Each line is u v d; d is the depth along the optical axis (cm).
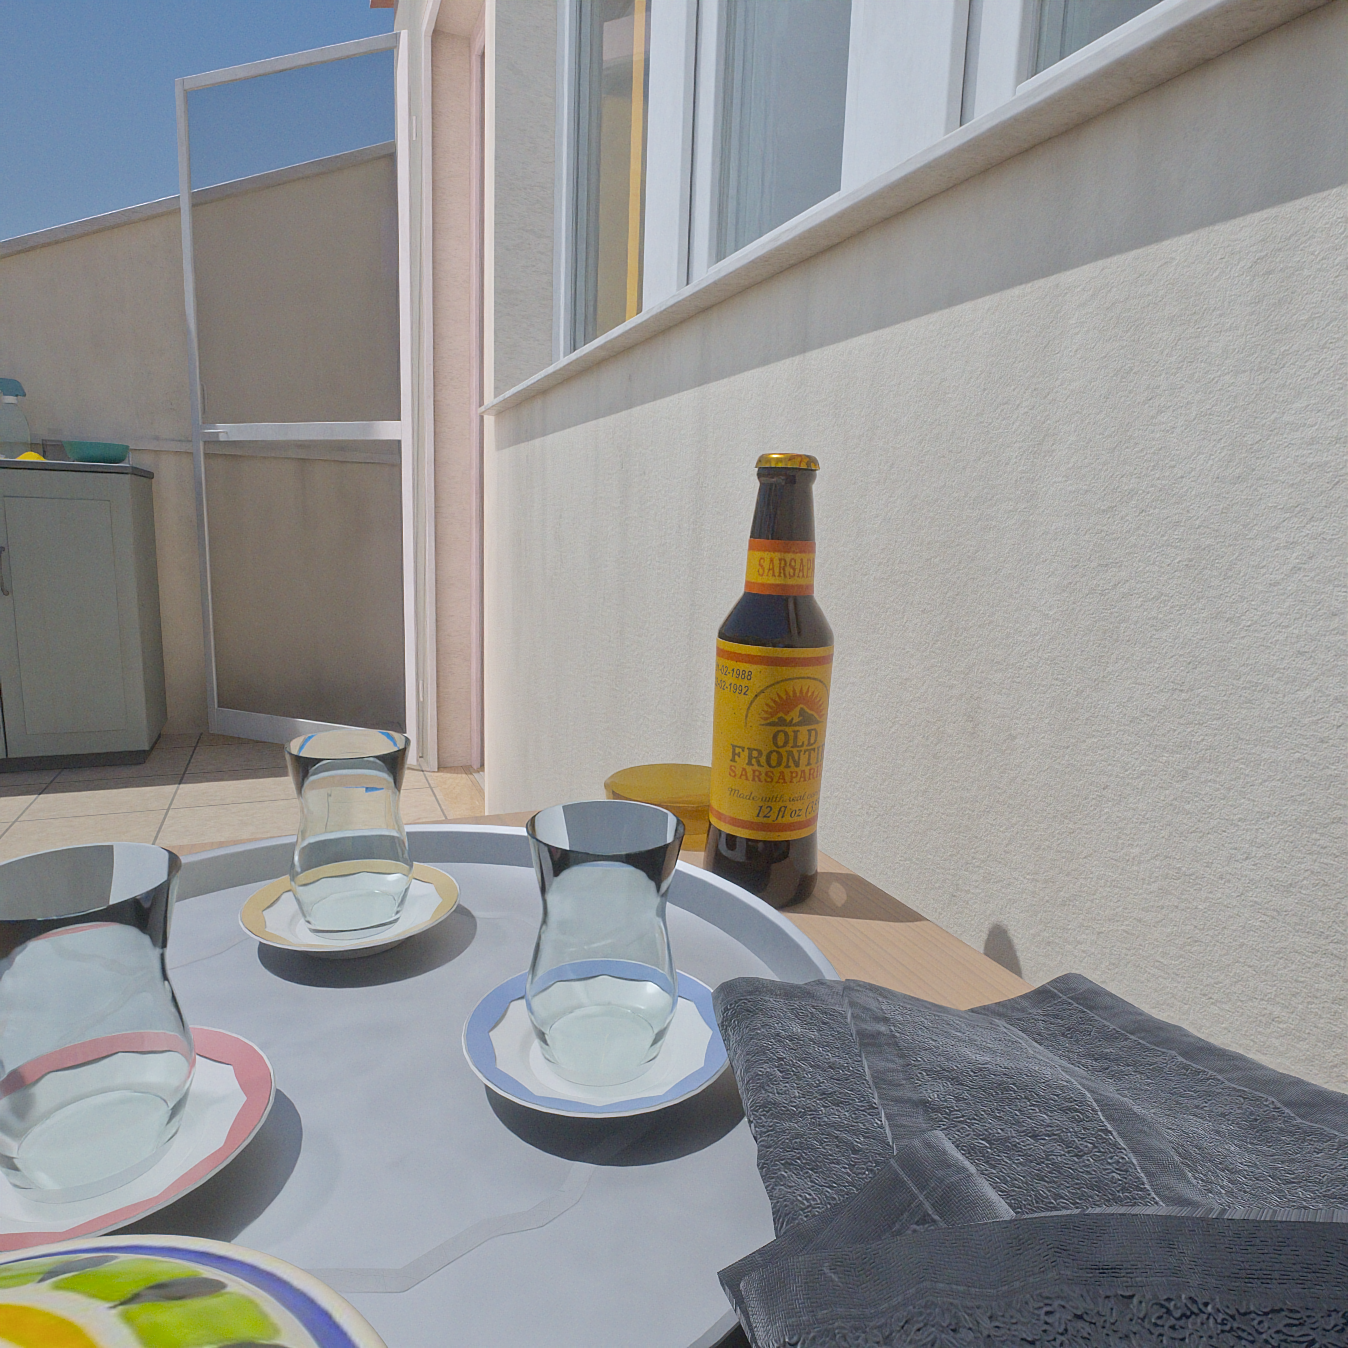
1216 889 35.3
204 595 278.0
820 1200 20.9
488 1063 27.8
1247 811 34.0
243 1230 22.5
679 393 82.6
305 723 271.0
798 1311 15.5
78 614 237.4
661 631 88.9
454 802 231.2
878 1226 18.1
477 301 237.3
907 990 36.7
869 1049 26.2
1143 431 37.6
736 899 40.8
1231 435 34.0
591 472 107.9
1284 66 31.5
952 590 49.1
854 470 57.2
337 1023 32.1
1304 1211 12.8
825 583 60.9
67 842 192.8
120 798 223.9
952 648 49.2
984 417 46.3
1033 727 44.0
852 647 58.2
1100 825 40.4
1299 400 31.6
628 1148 26.1
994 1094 23.7
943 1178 18.5
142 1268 8.4
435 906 39.6
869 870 57.3
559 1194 24.2
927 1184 18.5
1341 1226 12.3
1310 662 31.6
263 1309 8.3
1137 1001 38.9
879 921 43.2
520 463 141.5
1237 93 33.1
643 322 82.8
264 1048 30.3
